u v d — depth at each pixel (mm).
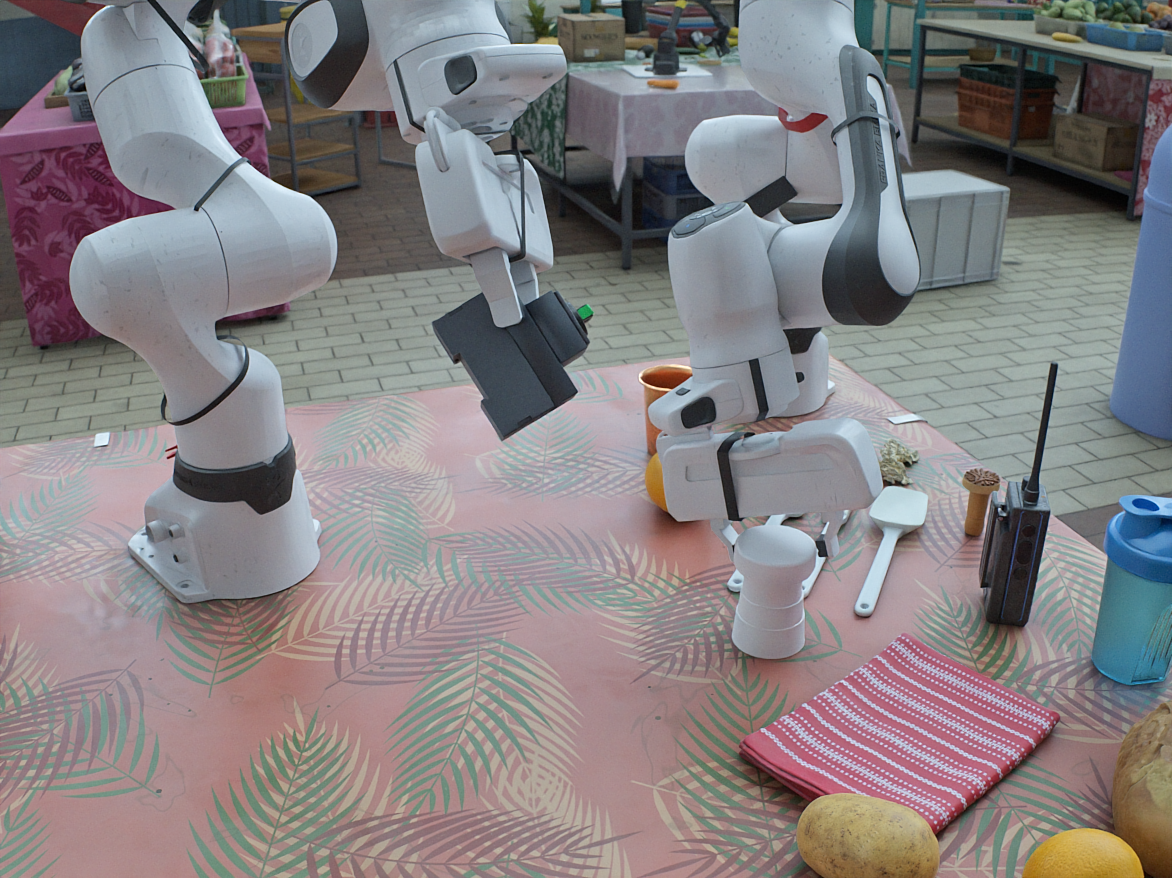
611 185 6014
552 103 5681
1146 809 753
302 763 912
